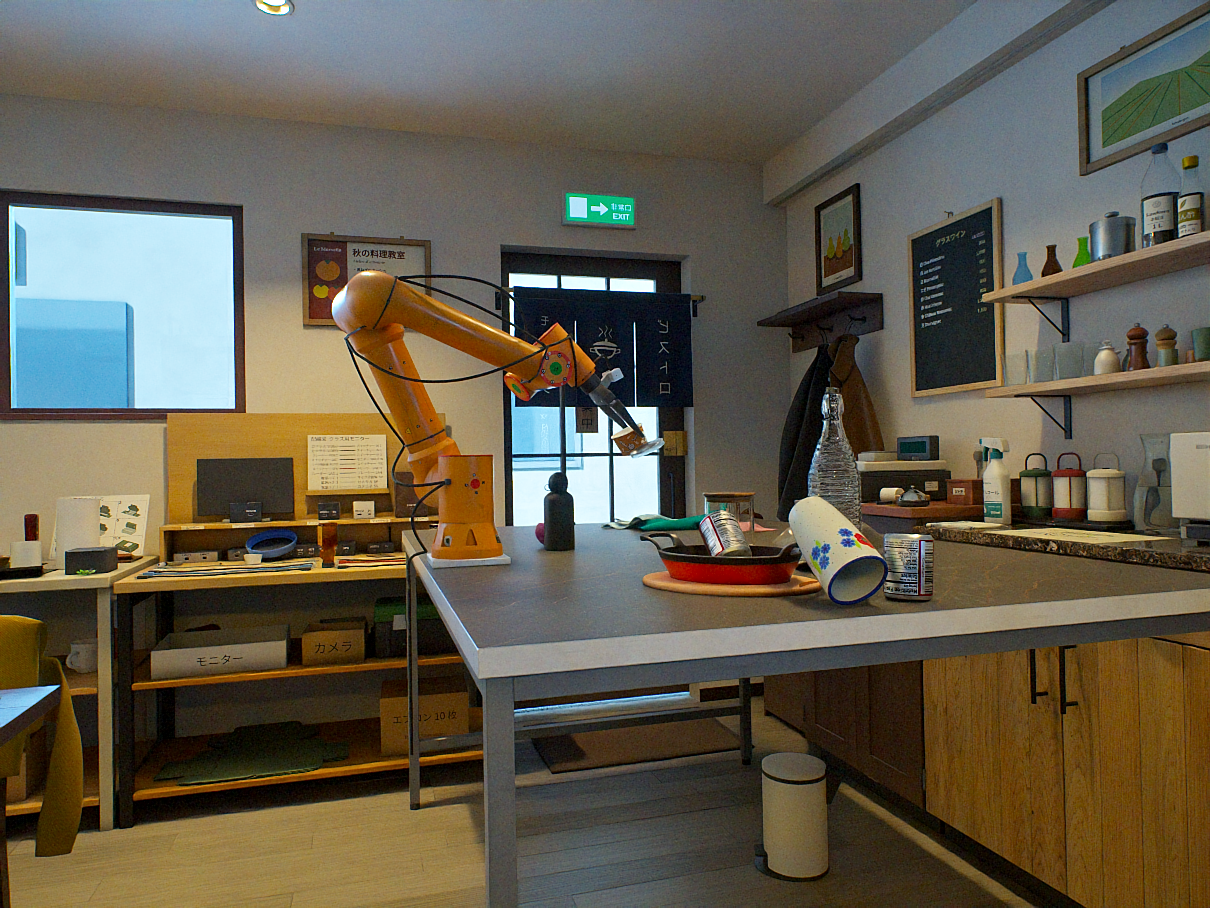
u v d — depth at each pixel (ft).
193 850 7.688
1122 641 5.600
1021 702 6.473
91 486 9.954
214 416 10.220
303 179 10.705
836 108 10.635
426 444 5.821
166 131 10.255
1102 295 7.315
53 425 9.851
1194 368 5.812
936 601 3.717
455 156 11.271
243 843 7.814
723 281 12.382
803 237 12.230
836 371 10.459
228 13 8.162
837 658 3.387
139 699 10.061
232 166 10.465
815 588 4.015
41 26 8.332
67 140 9.945
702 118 10.863
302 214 10.694
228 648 8.630
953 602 3.683
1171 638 5.259
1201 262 6.333
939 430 9.410
